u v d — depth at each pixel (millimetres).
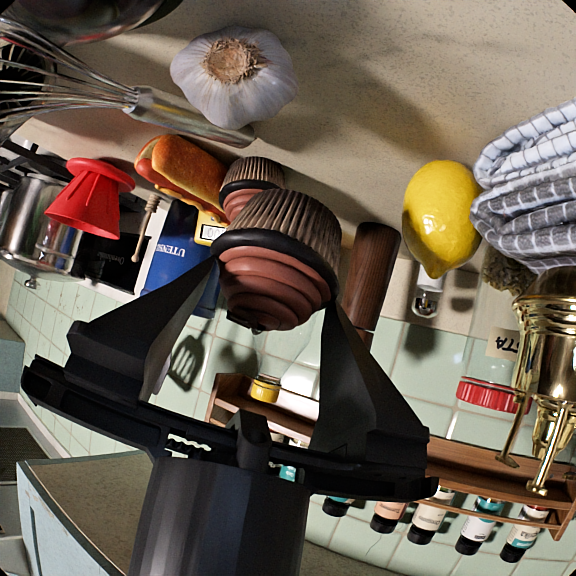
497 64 115
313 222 162
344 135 232
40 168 586
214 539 77
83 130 309
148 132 296
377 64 149
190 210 498
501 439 405
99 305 836
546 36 82
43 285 1030
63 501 370
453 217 186
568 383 127
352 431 129
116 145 342
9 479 562
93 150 368
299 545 91
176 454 639
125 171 432
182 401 655
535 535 299
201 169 302
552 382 135
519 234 145
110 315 106
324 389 162
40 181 494
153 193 517
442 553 392
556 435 126
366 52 142
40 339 978
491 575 341
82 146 358
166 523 81
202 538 77
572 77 95
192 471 92
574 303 128
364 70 157
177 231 497
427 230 194
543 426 150
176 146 279
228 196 297
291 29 138
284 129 246
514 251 150
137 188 507
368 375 136
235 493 88
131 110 154
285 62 136
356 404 133
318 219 163
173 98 170
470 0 86
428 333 489
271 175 299
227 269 159
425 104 168
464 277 463
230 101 137
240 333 627
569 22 67
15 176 579
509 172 155
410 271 500
